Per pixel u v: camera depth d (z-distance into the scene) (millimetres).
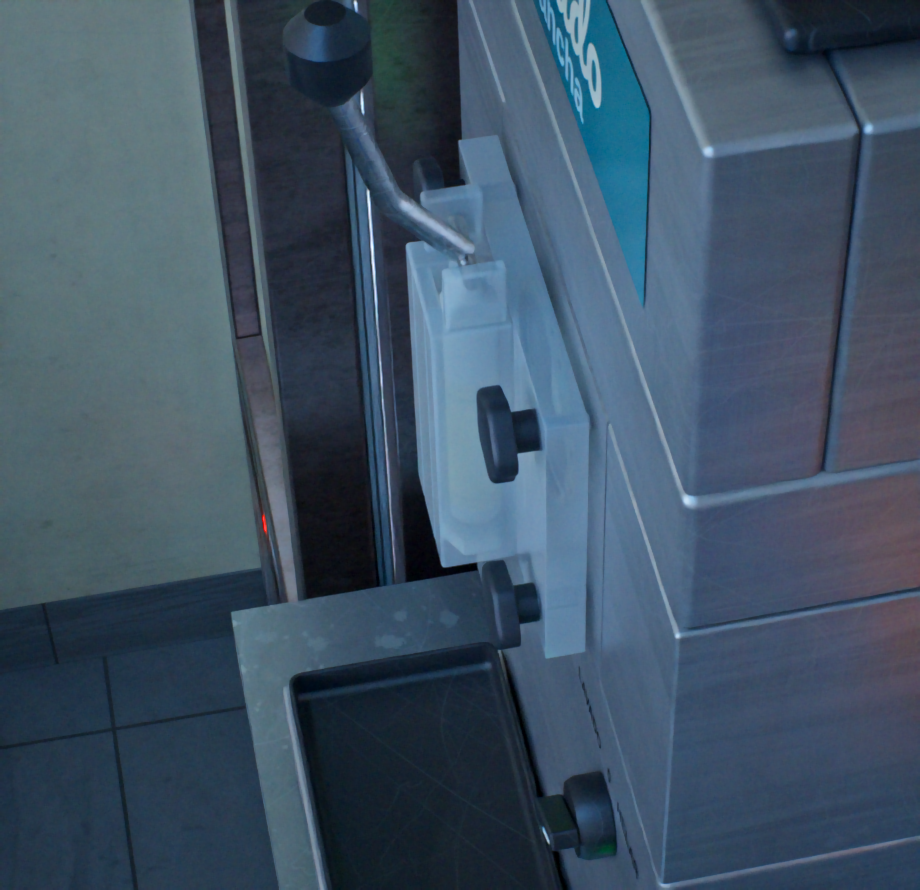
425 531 1616
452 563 1161
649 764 1033
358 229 1470
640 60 826
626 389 949
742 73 781
